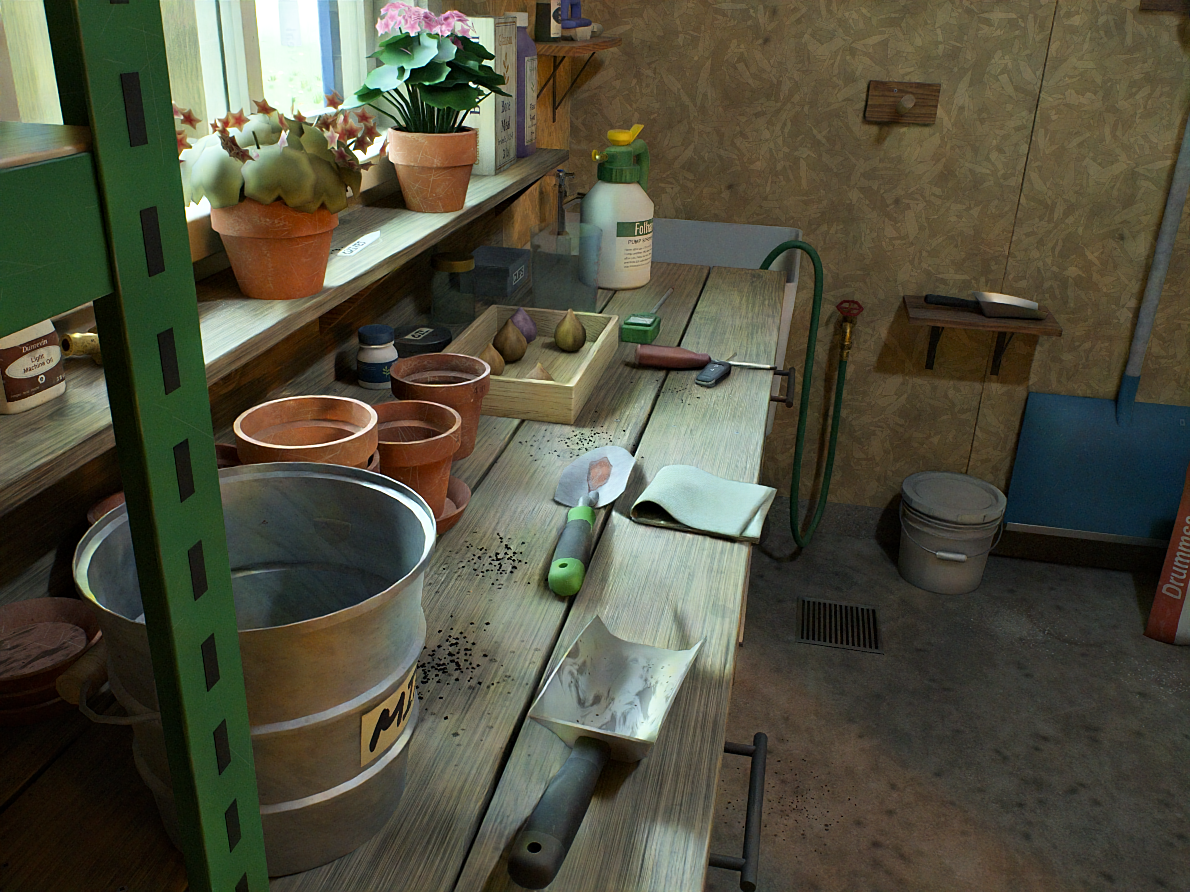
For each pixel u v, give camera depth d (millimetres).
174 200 320
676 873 611
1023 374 2621
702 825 647
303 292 985
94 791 658
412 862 614
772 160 2546
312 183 912
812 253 2305
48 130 305
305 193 907
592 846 629
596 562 941
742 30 2448
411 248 1211
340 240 1211
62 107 320
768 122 2514
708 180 2596
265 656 521
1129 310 2510
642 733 720
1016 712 2194
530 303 1709
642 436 1214
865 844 1838
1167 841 1867
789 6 2407
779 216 2595
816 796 1945
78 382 765
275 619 709
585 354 1450
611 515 1027
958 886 1757
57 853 611
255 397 1153
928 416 2712
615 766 694
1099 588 2672
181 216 324
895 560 2774
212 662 372
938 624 2495
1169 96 2320
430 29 1265
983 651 2397
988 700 2229
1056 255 2496
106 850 614
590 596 888
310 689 543
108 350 350
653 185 2629
